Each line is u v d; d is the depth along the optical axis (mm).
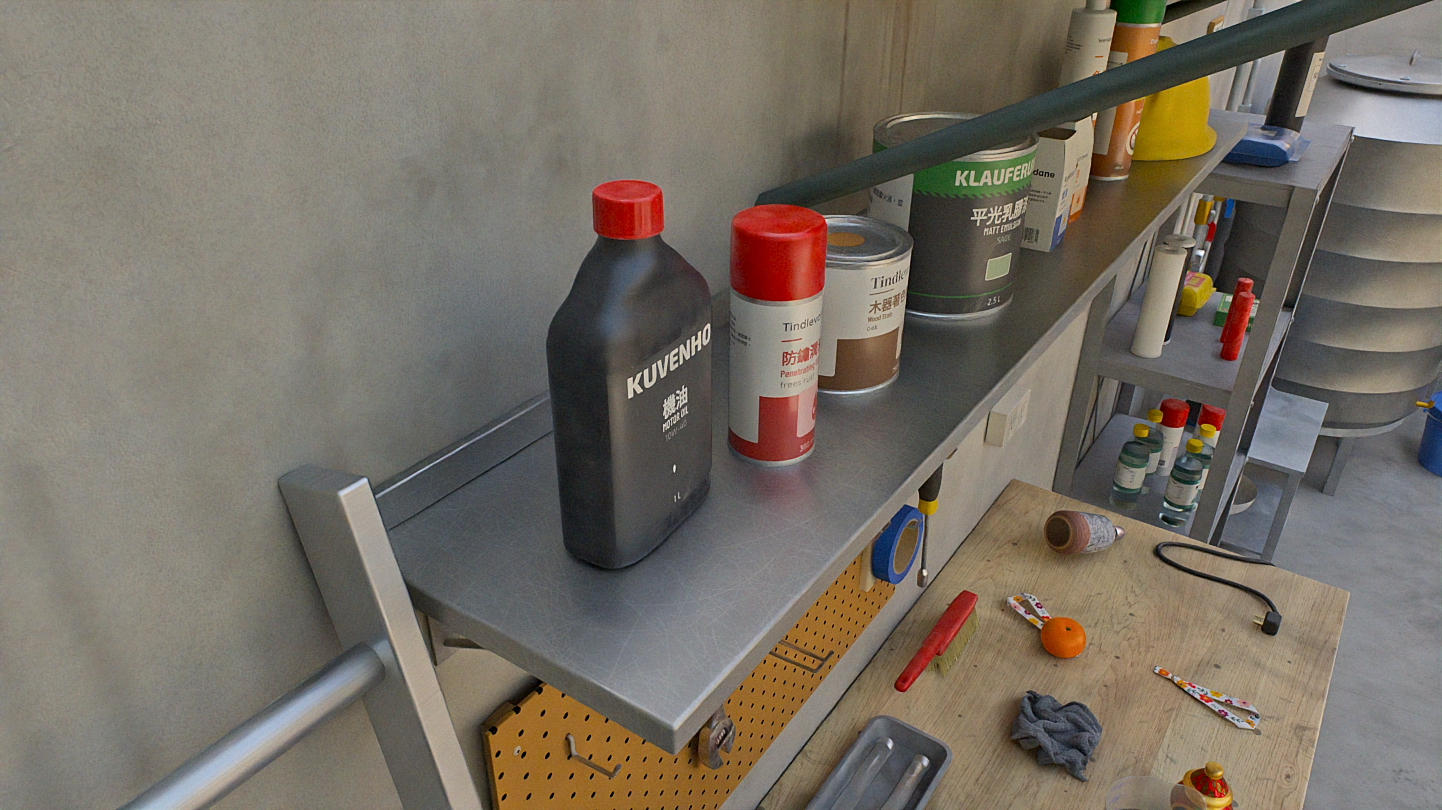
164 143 476
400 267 611
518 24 634
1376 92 3036
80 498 492
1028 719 1510
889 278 771
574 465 586
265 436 567
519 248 691
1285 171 2012
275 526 591
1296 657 1665
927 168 828
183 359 515
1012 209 906
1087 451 2761
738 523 663
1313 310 3227
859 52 1015
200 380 525
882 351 802
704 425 648
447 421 682
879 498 690
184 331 511
